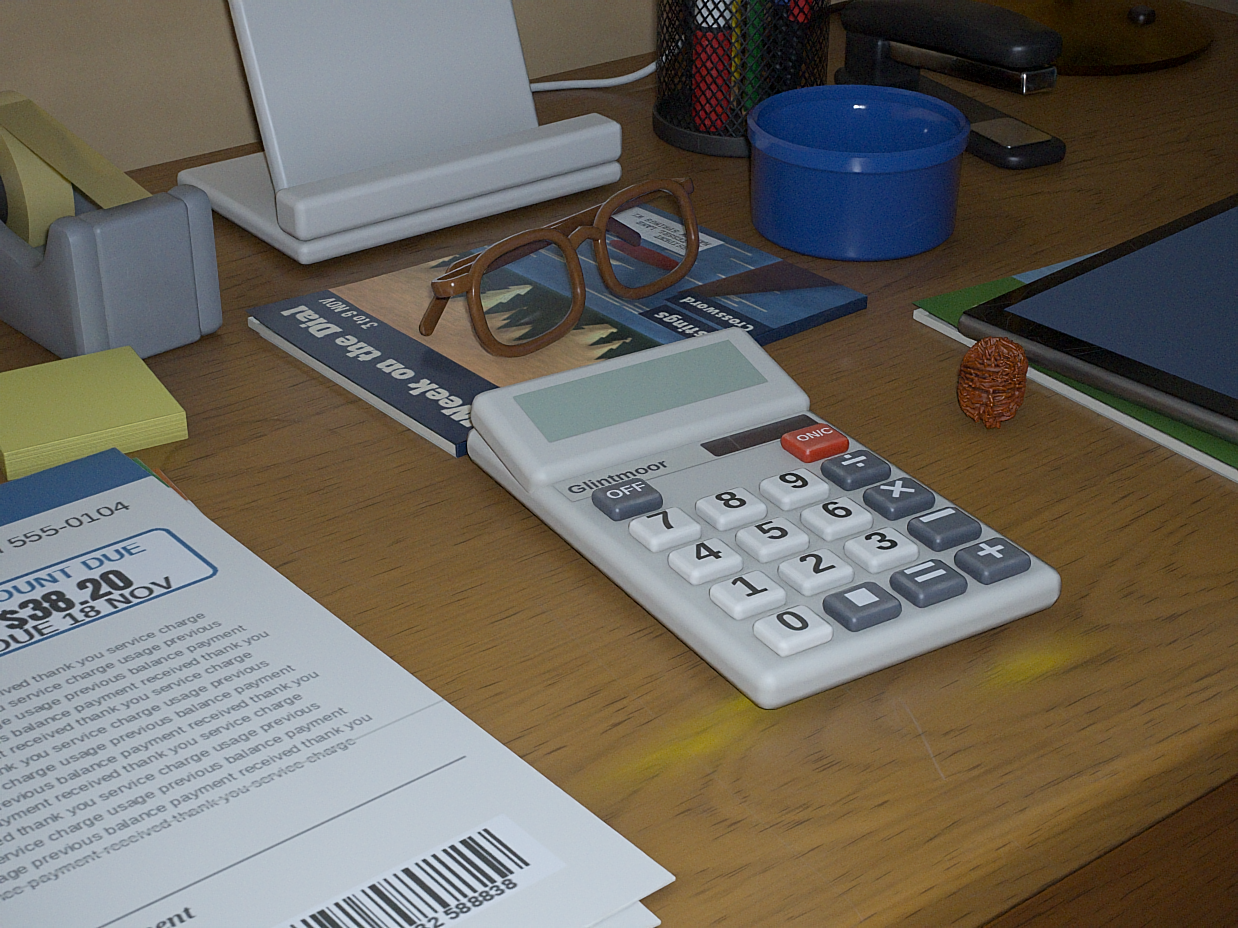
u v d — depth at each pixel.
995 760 0.518
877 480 0.616
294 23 0.824
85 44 0.887
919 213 0.804
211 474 0.653
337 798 0.498
